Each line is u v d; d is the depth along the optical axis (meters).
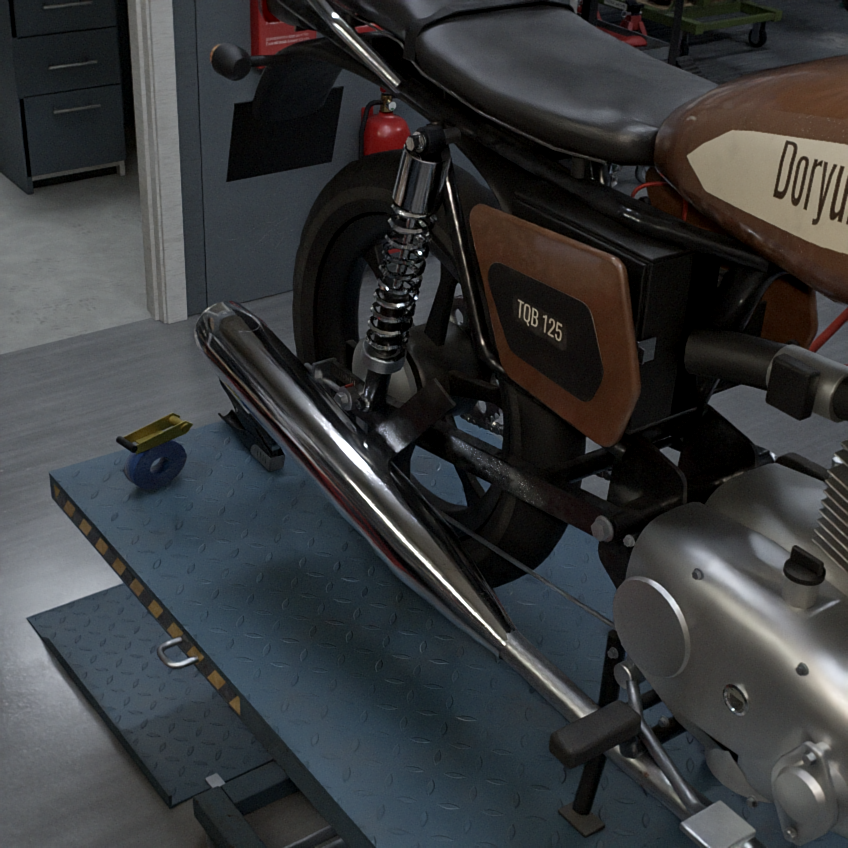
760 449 1.531
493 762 1.680
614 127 1.295
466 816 1.603
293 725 1.721
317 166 4.003
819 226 1.051
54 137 4.692
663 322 1.327
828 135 1.033
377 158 1.755
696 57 6.635
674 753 1.707
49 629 2.725
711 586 1.277
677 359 1.365
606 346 1.320
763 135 1.095
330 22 1.557
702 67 6.487
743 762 1.288
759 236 1.127
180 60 3.602
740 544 1.312
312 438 1.667
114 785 2.380
